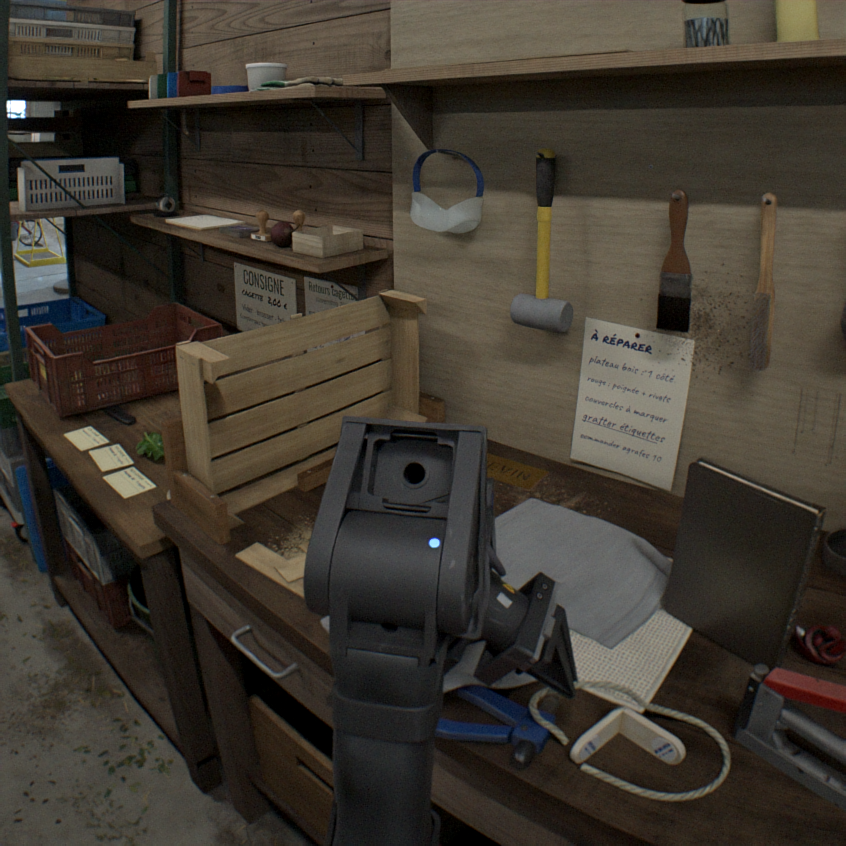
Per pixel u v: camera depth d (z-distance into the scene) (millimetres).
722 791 383
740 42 900
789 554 535
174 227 1698
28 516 1692
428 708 262
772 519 559
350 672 270
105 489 1109
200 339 1705
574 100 1095
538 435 1133
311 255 1351
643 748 456
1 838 714
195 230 1655
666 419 964
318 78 1385
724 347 908
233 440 1008
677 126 970
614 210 1043
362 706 263
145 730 1124
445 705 544
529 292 1154
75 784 916
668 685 539
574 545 828
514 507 955
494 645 476
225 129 1891
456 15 1267
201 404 892
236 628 799
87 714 1139
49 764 954
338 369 1195
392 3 1384
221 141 1907
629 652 599
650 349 991
